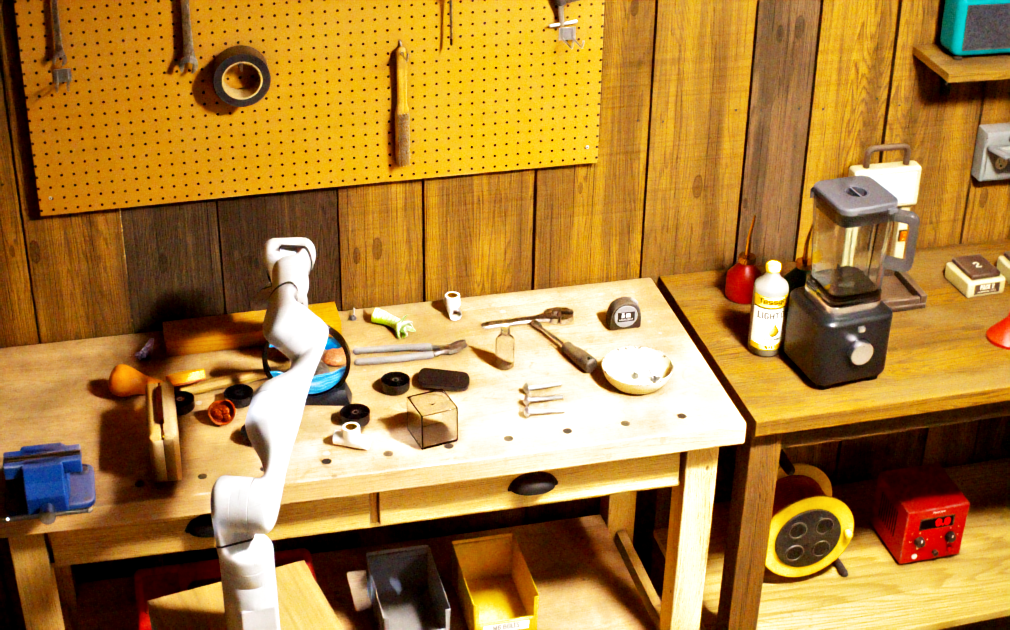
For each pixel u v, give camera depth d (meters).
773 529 3.719
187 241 3.426
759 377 3.378
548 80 3.412
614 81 3.476
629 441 3.180
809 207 3.759
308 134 3.344
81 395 3.284
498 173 3.520
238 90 3.249
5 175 3.252
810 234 3.560
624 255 3.704
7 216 3.298
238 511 2.573
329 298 3.580
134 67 3.180
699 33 3.468
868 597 3.798
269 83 3.215
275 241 3.176
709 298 3.664
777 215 3.748
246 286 3.516
